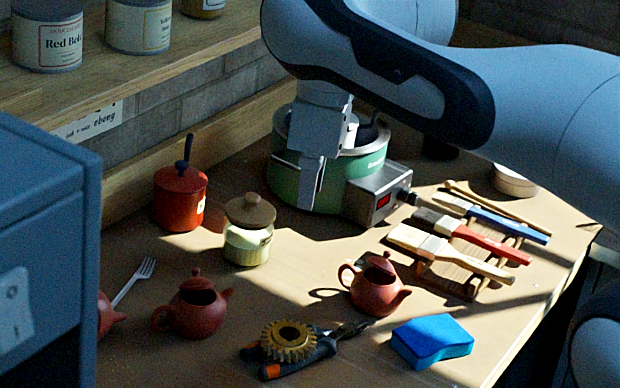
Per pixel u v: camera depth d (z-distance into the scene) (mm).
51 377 595
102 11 1366
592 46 2252
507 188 1846
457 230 1631
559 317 2001
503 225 1670
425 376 1379
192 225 1602
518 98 722
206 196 1709
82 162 515
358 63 795
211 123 1745
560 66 722
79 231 528
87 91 1151
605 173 678
